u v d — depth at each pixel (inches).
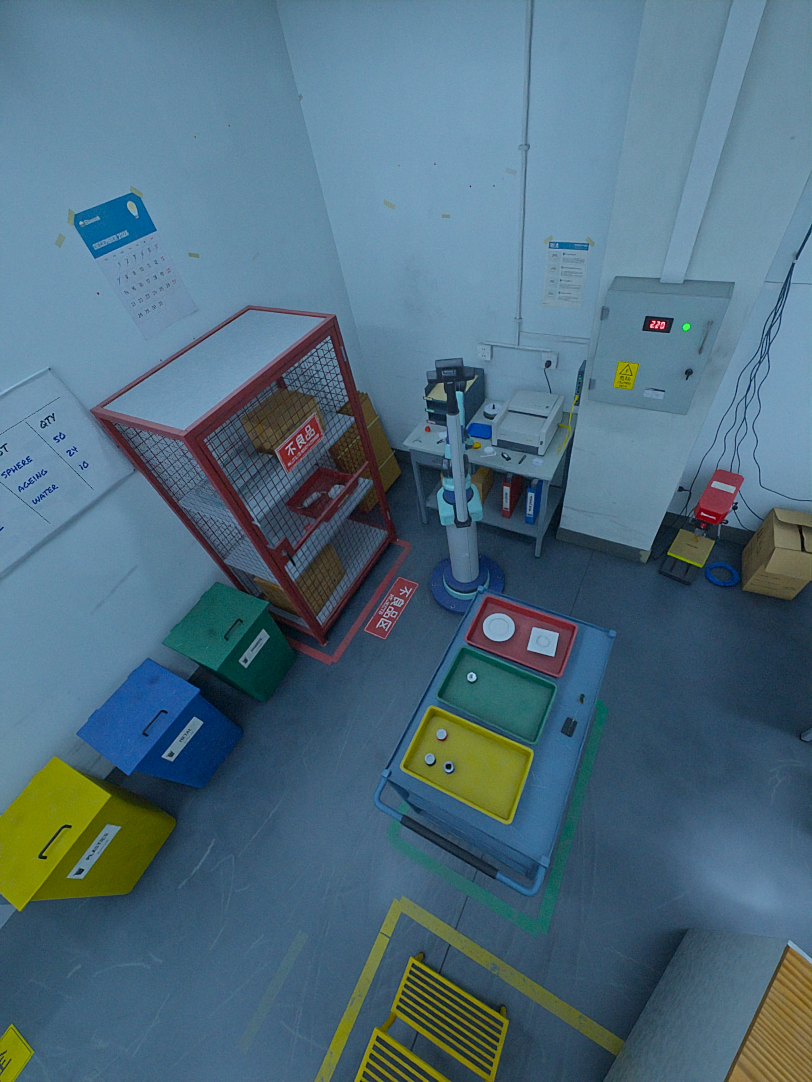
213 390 66.73
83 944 76.45
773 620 97.60
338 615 112.37
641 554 109.05
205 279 77.61
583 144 69.99
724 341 68.31
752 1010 42.73
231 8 68.78
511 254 86.41
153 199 67.07
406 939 71.68
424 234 91.07
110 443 71.31
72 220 59.37
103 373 68.00
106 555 76.52
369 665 102.68
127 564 80.32
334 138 85.52
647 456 88.88
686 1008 53.52
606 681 93.71
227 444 91.72
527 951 69.04
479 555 115.87
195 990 70.94
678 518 114.03
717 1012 47.48
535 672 61.67
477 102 72.06
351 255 101.84
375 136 82.15
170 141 66.80
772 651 93.39
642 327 66.87
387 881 76.77
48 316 60.19
